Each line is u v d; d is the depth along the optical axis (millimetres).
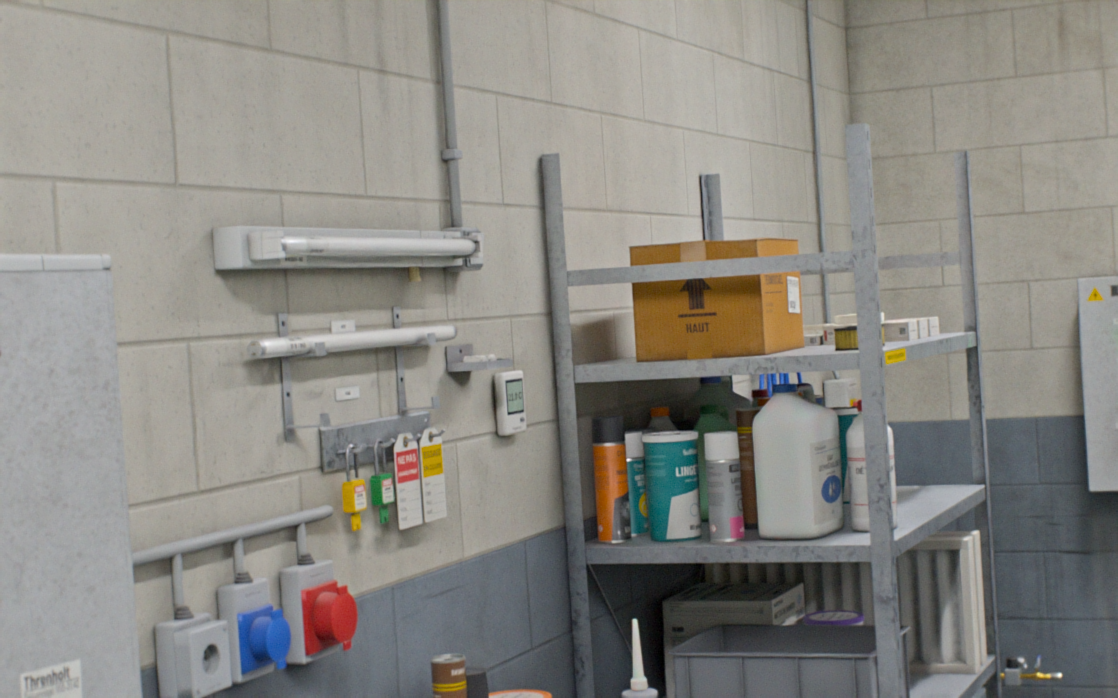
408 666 2955
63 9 2245
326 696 2722
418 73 3089
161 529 2373
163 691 2340
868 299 3302
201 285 2482
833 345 3825
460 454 3161
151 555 2314
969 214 4142
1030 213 5528
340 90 2848
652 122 4105
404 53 3047
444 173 3158
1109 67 5424
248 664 2468
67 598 1867
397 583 2936
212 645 2373
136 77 2373
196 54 2498
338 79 2844
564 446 3535
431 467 2999
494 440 3286
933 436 5666
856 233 3305
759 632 3783
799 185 5158
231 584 2492
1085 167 5462
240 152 2585
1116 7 5409
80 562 1889
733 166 4622
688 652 3541
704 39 4464
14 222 2144
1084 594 5519
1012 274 5555
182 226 2449
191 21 2491
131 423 2327
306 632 2604
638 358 3542
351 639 2796
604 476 3571
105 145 2307
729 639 3808
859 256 3305
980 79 5565
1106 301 5239
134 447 2330
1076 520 5518
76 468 1890
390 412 2943
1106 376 5249
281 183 2679
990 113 5558
